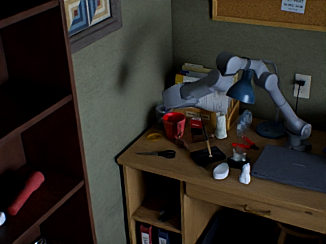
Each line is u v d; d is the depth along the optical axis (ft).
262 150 7.055
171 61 8.215
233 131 7.582
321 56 7.038
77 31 5.736
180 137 7.466
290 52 7.229
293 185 6.244
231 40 7.590
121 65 6.800
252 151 7.042
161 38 7.734
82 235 5.419
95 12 5.988
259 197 6.141
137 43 7.086
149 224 7.873
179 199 7.680
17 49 4.632
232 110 7.657
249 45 7.485
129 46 6.899
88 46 6.022
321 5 6.703
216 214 8.429
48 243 5.031
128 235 7.962
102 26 6.101
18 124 4.036
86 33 5.831
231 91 6.553
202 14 7.629
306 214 5.980
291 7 6.902
